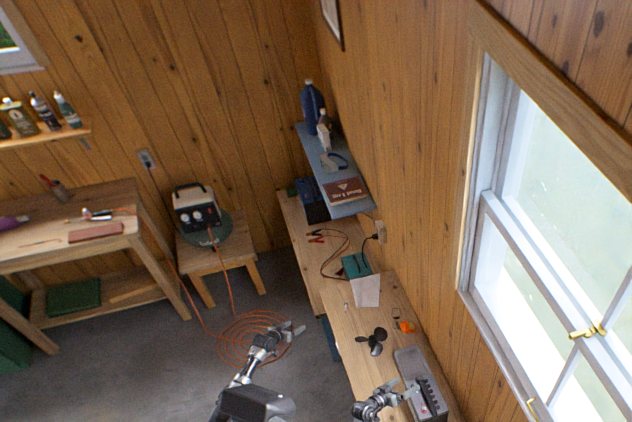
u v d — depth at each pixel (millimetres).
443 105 1240
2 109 2345
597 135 692
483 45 923
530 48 795
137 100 2624
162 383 3087
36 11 2198
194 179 3101
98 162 2806
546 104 787
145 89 2596
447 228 1509
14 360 2985
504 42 850
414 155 1605
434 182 1494
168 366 3161
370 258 2985
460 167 1222
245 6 2464
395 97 1611
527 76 814
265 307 3467
